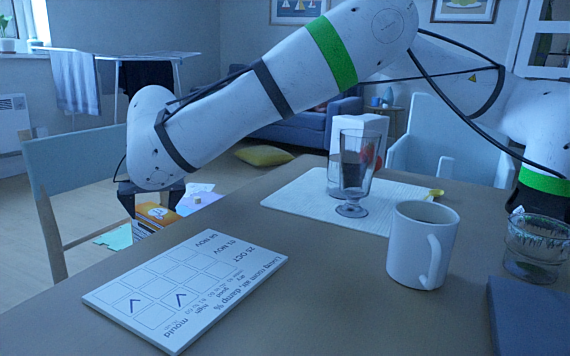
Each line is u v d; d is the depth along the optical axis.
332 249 0.564
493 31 3.477
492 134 1.291
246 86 0.588
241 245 0.548
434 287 0.432
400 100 4.017
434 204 0.510
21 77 2.813
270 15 4.411
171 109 0.696
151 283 0.451
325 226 0.637
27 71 2.842
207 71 4.712
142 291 0.436
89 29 3.219
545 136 0.658
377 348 0.379
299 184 0.823
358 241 0.592
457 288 0.485
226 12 4.677
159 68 3.166
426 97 1.355
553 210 0.663
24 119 2.808
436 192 0.806
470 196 0.814
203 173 3.137
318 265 0.520
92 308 0.414
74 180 0.861
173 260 0.501
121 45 3.531
